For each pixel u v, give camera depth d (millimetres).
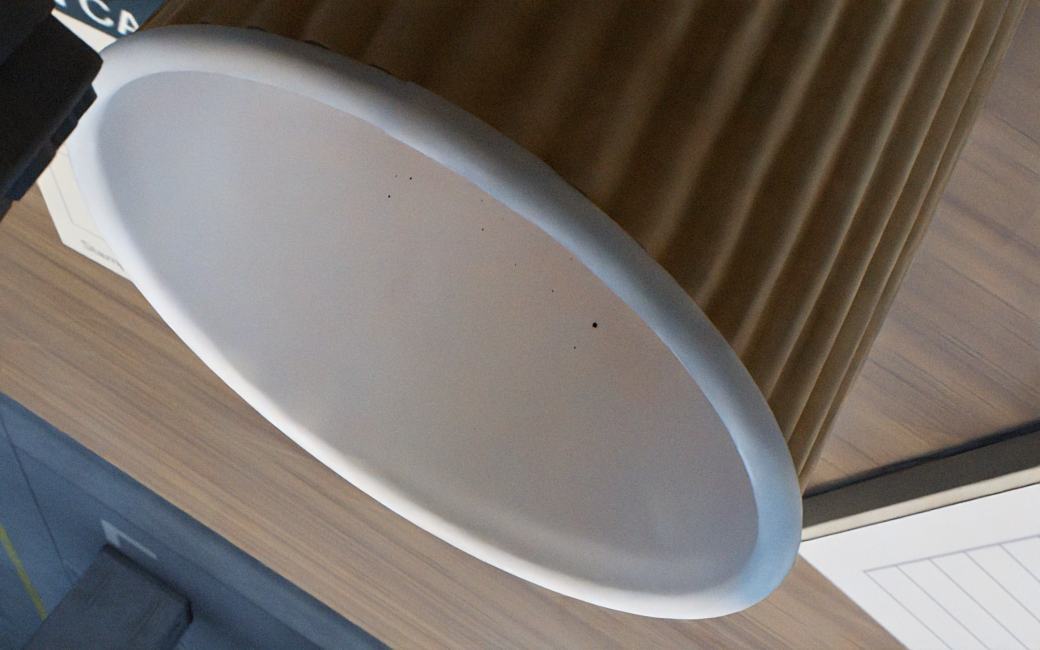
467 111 91
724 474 129
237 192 139
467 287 149
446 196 149
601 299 147
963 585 212
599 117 92
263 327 145
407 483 146
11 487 5355
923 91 105
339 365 147
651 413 140
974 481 191
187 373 367
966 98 111
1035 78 140
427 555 373
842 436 217
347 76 91
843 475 226
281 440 367
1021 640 214
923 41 104
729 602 119
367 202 146
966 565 208
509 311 148
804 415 104
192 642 5725
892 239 107
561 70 92
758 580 112
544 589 344
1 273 386
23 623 8006
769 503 101
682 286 93
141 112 125
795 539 106
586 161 91
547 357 147
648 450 138
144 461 453
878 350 195
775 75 96
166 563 4906
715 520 126
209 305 142
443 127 89
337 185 145
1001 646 220
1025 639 213
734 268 96
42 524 5568
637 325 145
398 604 421
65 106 65
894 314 186
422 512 146
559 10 94
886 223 104
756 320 96
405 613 424
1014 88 143
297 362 146
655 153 93
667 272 91
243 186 140
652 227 91
